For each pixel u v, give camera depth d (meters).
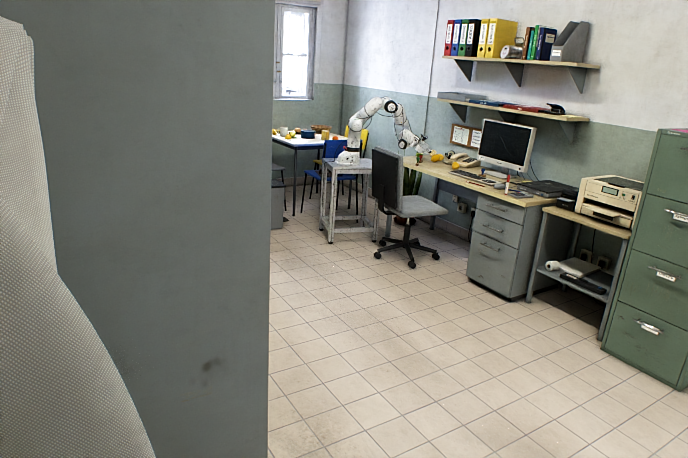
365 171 4.140
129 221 0.721
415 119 5.004
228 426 0.937
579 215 3.087
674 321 2.508
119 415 0.252
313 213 5.088
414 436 2.118
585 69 3.370
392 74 5.228
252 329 0.898
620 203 2.860
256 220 0.834
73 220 0.679
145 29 0.654
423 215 3.802
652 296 2.593
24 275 0.226
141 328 0.782
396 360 2.663
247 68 0.745
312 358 2.631
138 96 0.676
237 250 0.832
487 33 3.754
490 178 3.774
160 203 0.738
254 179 0.809
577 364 2.725
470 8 4.213
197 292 0.816
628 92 3.170
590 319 3.248
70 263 0.694
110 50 0.639
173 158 0.728
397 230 4.746
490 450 2.062
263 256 0.863
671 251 2.484
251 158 0.795
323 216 4.546
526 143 3.627
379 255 4.010
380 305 3.259
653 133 3.068
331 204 4.152
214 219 0.793
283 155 5.929
